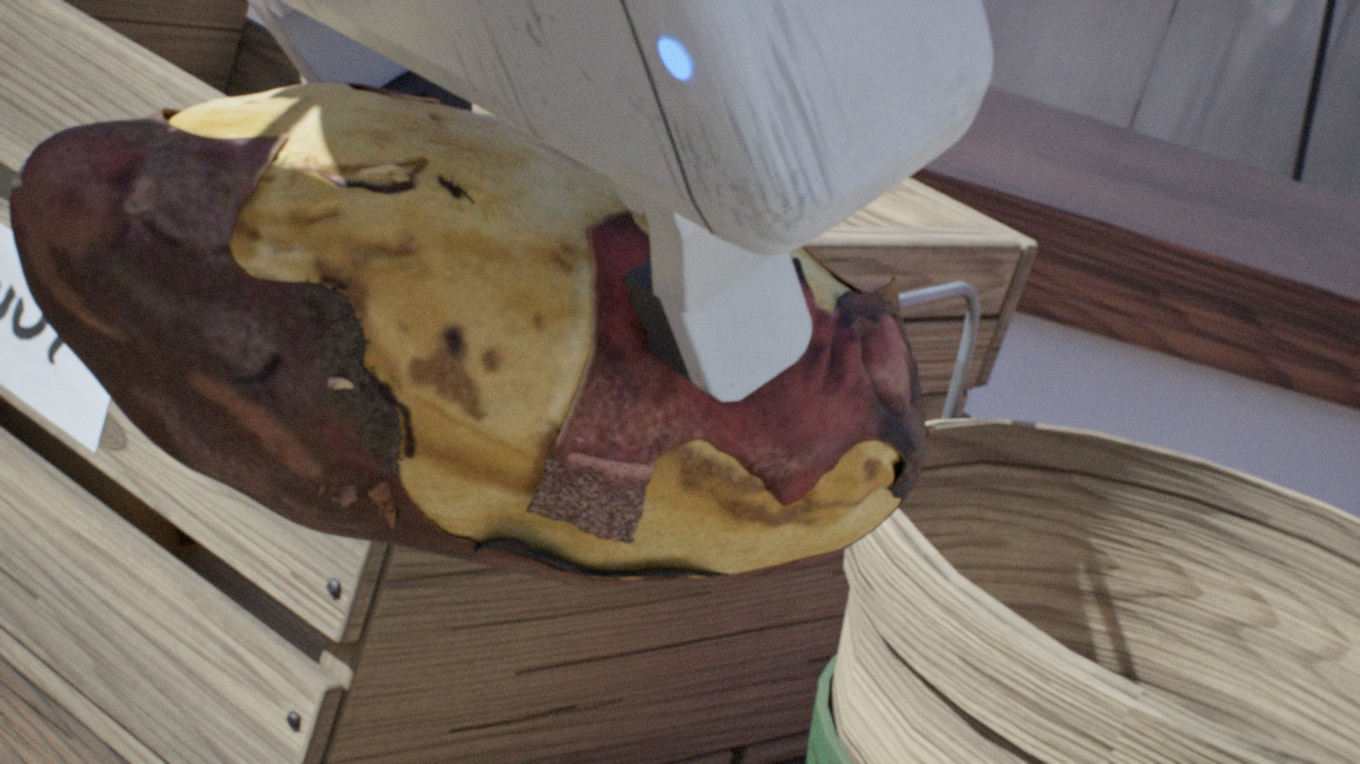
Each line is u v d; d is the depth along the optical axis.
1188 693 0.969
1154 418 2.299
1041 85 5.037
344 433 0.383
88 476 1.005
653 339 0.383
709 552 0.405
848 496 0.407
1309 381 2.274
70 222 0.388
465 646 0.901
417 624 0.877
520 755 0.951
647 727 1.004
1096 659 0.966
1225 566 0.963
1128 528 0.959
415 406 0.382
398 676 0.881
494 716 0.930
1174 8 5.825
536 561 0.405
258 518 0.872
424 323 0.380
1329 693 0.955
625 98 0.319
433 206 0.383
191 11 1.287
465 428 0.384
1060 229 2.208
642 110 0.317
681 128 0.310
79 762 0.913
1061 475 0.946
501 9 0.334
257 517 0.872
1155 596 0.966
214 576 1.054
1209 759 0.719
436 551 0.406
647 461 0.391
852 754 0.821
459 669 0.904
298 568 0.861
